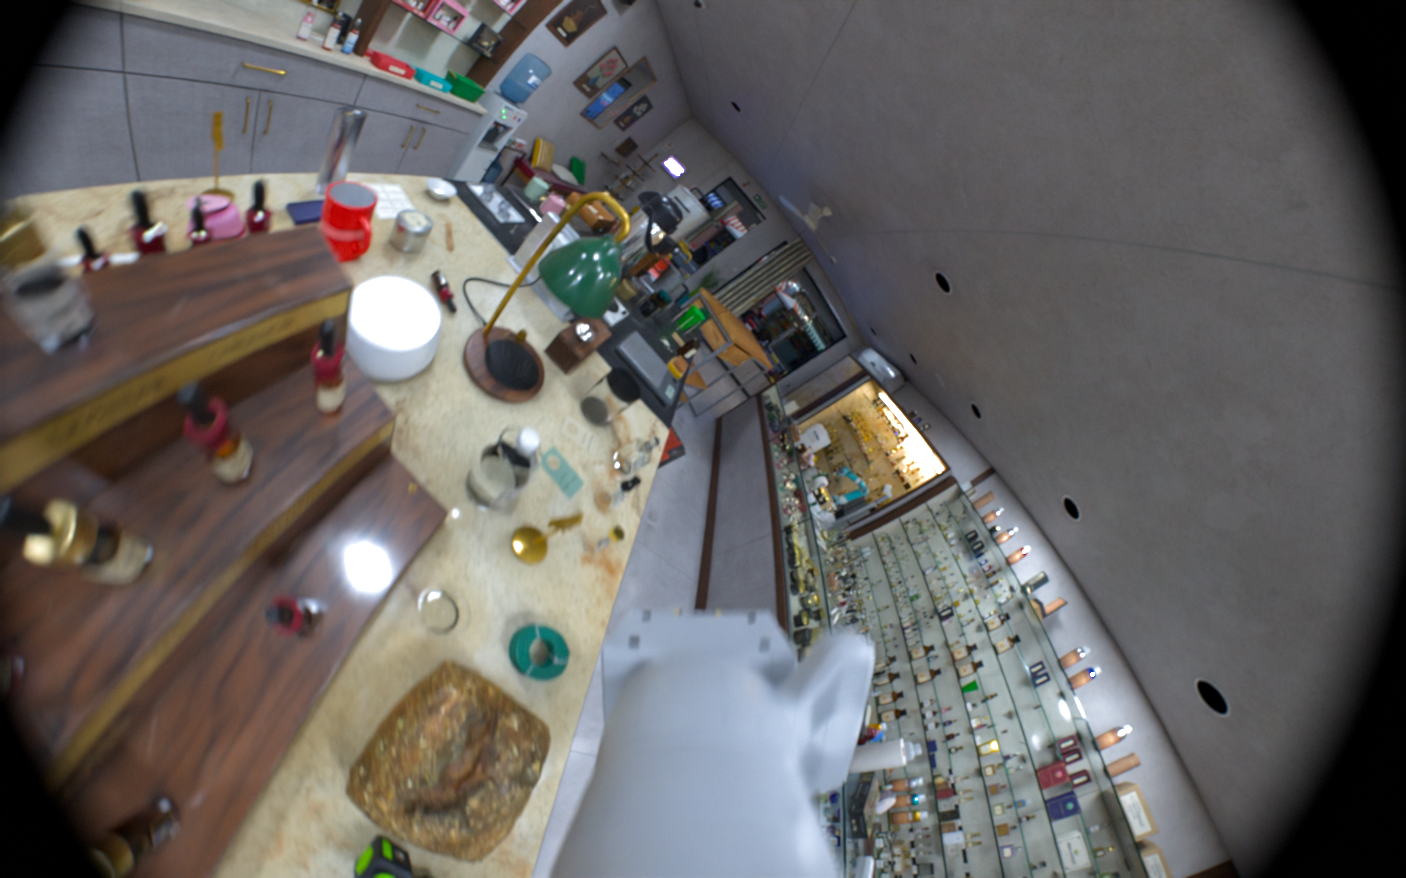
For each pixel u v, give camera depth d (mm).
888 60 510
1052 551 1004
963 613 1283
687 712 63
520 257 556
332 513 132
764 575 1562
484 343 391
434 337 280
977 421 1925
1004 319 1014
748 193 4153
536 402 452
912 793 583
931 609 1566
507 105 1182
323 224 159
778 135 2036
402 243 305
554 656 237
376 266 267
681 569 1816
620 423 607
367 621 117
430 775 60
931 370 2561
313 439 108
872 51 524
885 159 1125
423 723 88
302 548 97
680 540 1976
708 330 2097
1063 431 791
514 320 494
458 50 648
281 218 120
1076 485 736
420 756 67
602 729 799
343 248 201
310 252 88
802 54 839
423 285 340
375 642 123
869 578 2224
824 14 488
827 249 3560
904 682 1282
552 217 506
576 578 345
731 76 1603
